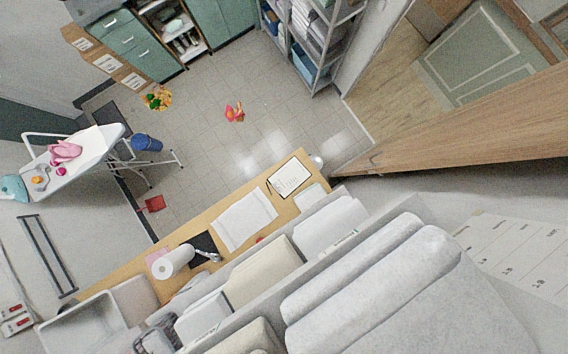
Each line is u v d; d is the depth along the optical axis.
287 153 2.014
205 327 0.499
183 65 2.015
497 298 0.177
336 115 2.058
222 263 1.029
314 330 0.180
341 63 1.697
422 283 0.176
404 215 0.244
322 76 1.937
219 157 2.009
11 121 1.461
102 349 0.571
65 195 1.379
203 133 2.035
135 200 1.954
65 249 1.182
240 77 2.101
